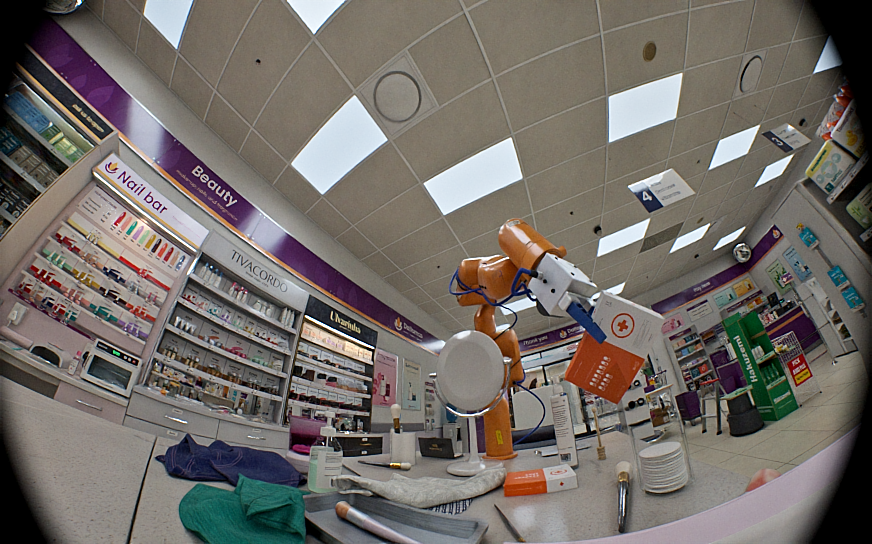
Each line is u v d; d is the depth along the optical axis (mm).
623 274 4113
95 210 545
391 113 1810
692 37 739
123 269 741
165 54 814
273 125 1756
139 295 837
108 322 587
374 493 246
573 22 1076
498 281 426
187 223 1228
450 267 3791
